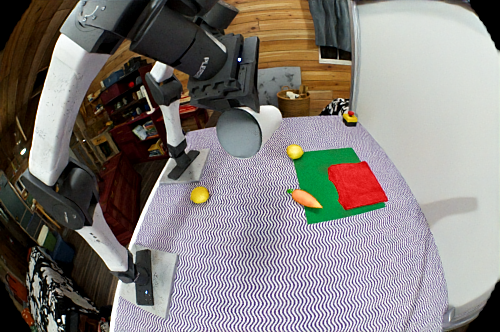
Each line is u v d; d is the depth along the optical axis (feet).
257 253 1.326
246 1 3.618
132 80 5.546
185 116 5.827
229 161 2.376
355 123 2.518
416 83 0.938
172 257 1.308
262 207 1.702
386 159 1.822
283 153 2.309
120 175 4.557
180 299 1.014
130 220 4.004
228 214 1.702
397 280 0.721
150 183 6.092
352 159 1.958
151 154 7.336
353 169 1.775
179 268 1.267
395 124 1.568
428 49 0.525
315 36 4.221
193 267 1.274
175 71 5.579
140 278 0.987
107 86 4.870
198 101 0.704
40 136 0.194
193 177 2.158
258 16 4.070
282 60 5.296
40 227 2.941
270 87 6.015
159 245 1.476
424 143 1.041
